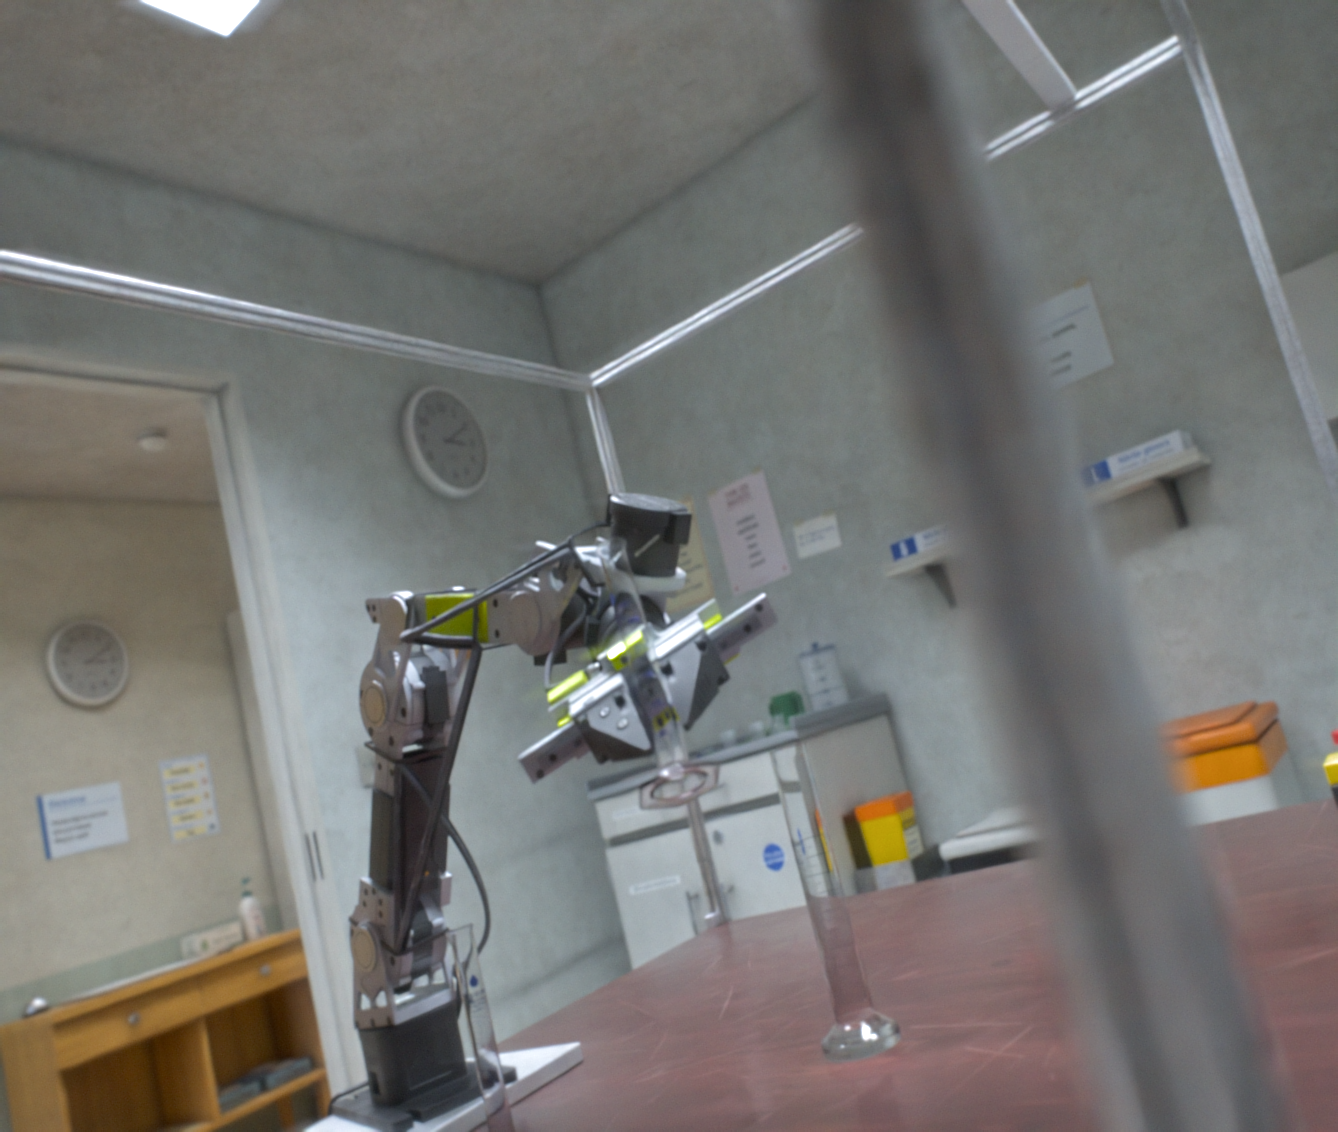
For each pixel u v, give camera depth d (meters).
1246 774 2.174
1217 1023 0.144
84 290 1.198
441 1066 1.094
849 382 3.108
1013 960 1.031
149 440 3.971
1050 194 2.774
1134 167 2.657
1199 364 2.585
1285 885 1.004
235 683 4.712
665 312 3.470
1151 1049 0.153
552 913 3.023
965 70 0.177
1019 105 2.813
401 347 1.559
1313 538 2.459
